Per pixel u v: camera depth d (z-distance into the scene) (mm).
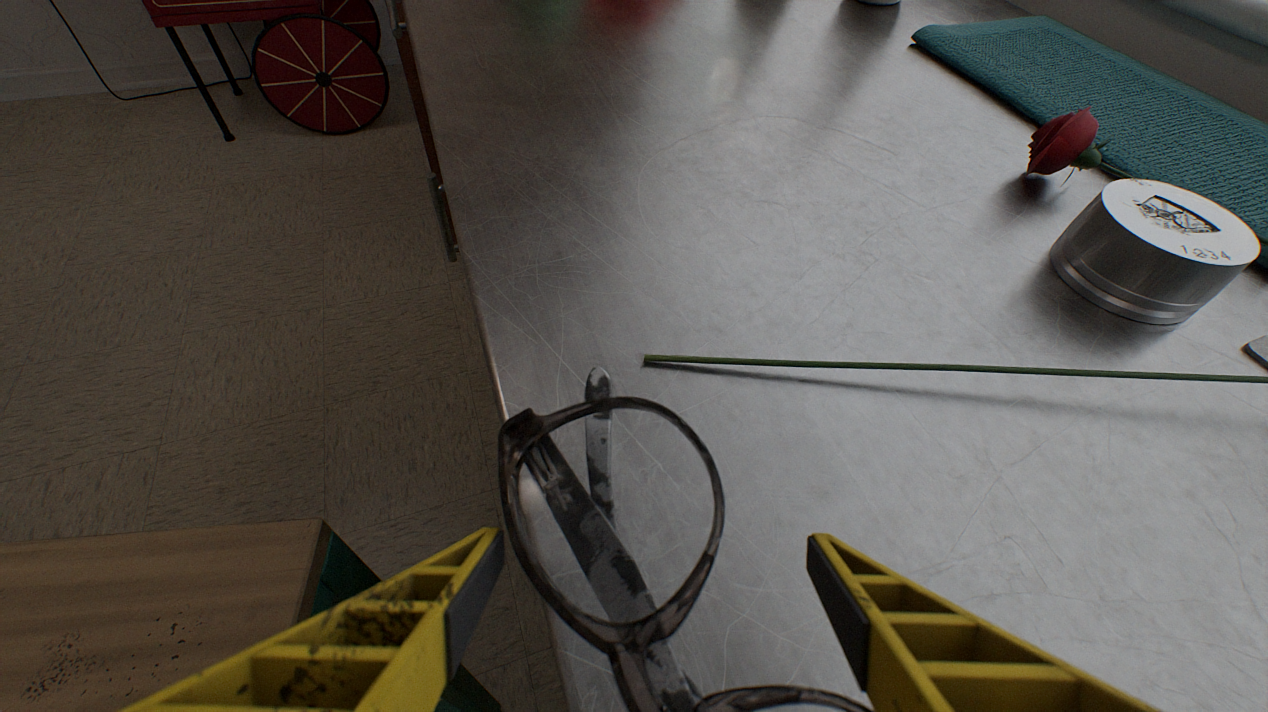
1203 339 259
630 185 314
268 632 253
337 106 1804
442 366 1275
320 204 1631
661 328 245
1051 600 178
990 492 202
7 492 1034
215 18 1552
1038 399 231
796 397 225
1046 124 330
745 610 171
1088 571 185
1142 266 249
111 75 1952
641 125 357
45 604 256
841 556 114
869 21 496
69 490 1043
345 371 1252
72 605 256
